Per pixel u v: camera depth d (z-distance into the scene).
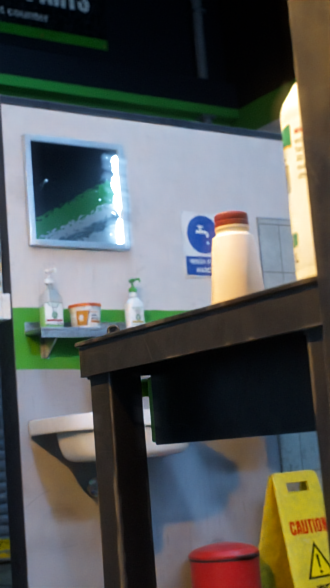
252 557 3.365
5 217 3.374
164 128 3.806
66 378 3.390
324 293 0.847
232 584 3.314
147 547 1.220
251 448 3.771
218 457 3.680
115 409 1.228
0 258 3.390
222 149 3.947
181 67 8.802
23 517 3.216
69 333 3.279
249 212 3.968
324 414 0.897
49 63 7.886
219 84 8.828
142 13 8.665
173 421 1.255
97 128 3.636
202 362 1.203
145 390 1.347
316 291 0.897
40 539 3.237
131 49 8.532
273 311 0.948
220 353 1.173
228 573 3.319
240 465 3.729
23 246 3.386
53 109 3.543
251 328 0.976
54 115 3.544
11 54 7.708
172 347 1.095
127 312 3.480
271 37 8.520
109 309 3.531
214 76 8.996
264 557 3.562
